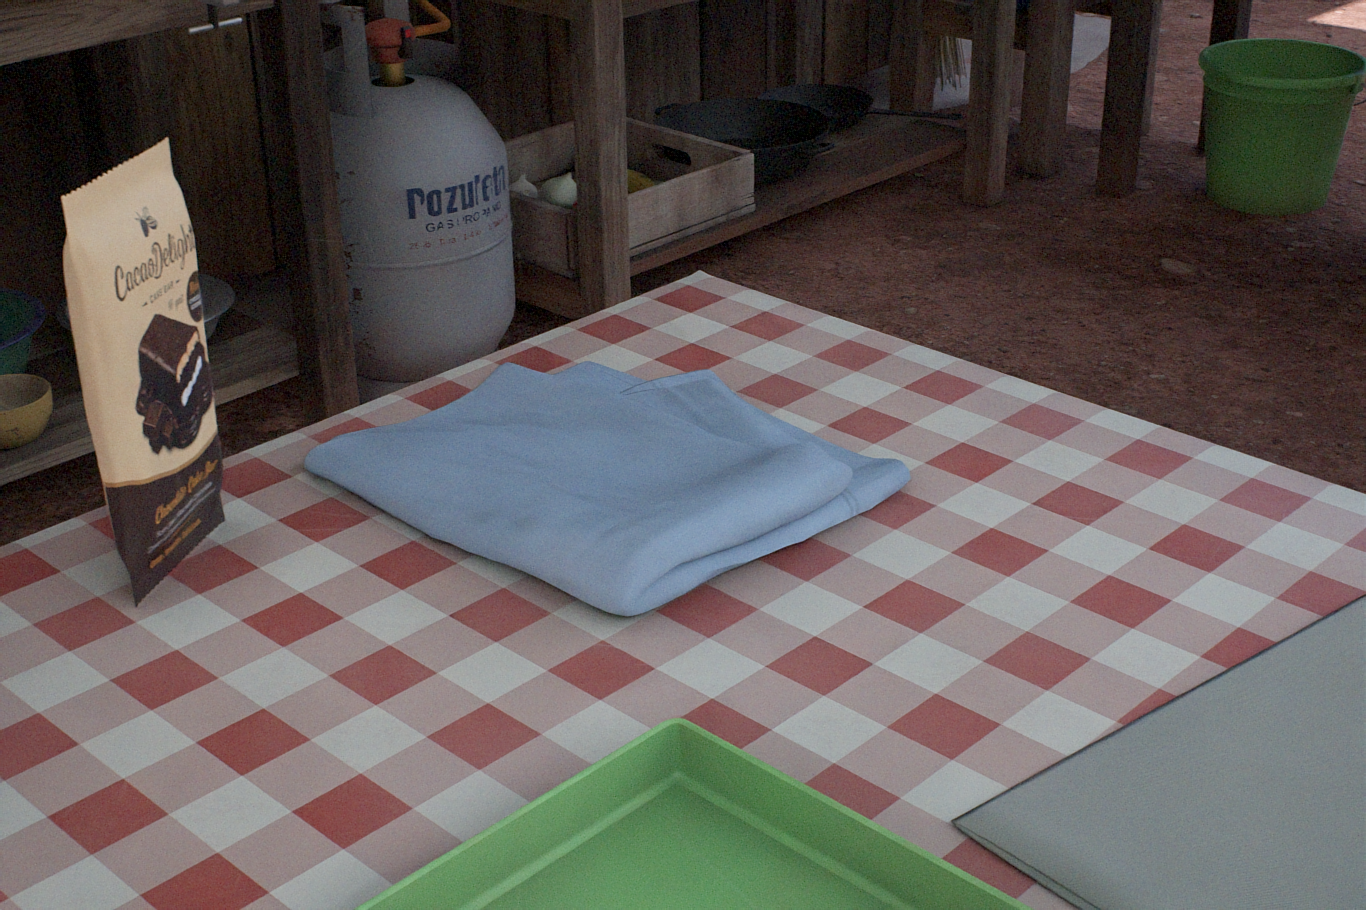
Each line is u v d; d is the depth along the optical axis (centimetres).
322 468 85.6
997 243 324.7
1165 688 70.5
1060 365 277.7
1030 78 350.0
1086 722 68.6
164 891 60.9
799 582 77.9
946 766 66.3
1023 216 337.0
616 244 272.3
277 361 243.6
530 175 314.5
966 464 87.3
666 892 59.8
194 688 71.5
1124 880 60.0
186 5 210.7
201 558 80.5
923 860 57.7
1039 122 351.9
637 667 72.3
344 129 248.3
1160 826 62.4
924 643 73.6
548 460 84.4
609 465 84.0
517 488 80.4
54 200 276.4
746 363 98.1
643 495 80.3
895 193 349.1
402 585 78.2
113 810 64.8
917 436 90.0
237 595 77.7
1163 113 392.2
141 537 75.8
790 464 80.1
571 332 102.1
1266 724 67.7
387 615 76.0
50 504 243.3
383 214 247.9
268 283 311.8
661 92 362.8
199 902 60.4
